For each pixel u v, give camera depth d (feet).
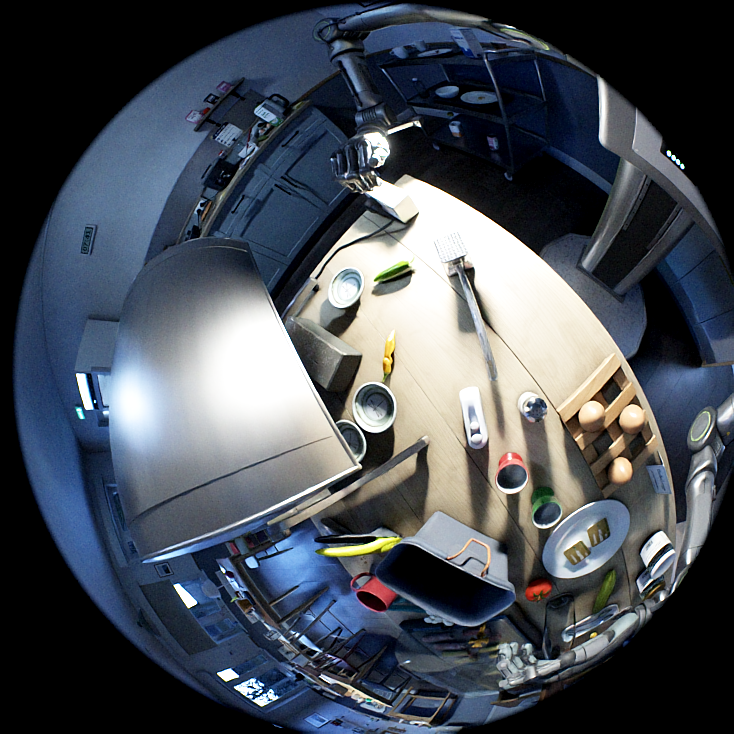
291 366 0.694
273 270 5.392
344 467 0.568
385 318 1.441
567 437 0.877
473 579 0.917
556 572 0.705
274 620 3.055
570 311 0.886
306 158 3.287
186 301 0.594
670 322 1.465
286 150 2.874
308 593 5.647
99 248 1.894
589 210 2.223
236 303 0.703
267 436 0.495
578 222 2.412
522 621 0.666
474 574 0.683
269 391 0.577
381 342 1.450
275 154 2.843
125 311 0.567
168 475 0.332
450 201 1.218
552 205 2.641
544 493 0.879
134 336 0.479
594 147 1.170
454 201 1.204
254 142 2.611
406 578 0.897
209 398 0.470
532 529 0.903
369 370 1.488
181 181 2.713
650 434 0.536
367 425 1.421
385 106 0.811
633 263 1.054
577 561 0.642
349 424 1.492
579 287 2.002
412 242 1.357
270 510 0.386
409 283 1.363
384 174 4.523
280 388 0.606
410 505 1.302
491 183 3.222
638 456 0.555
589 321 0.828
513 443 1.030
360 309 1.546
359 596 1.131
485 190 3.305
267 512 0.380
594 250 1.484
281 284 6.151
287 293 6.008
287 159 3.075
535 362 0.992
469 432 1.045
